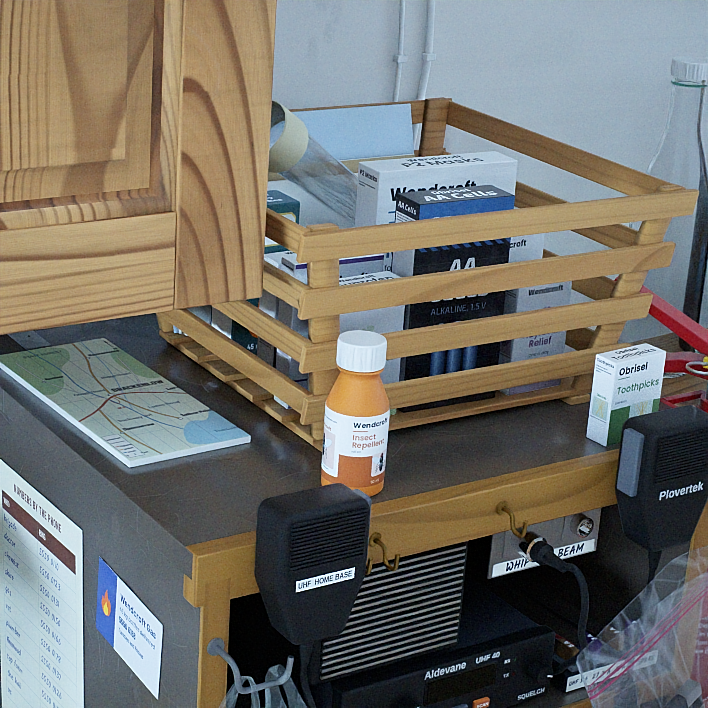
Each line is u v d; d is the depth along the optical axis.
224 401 1.239
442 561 1.146
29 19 0.938
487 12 1.523
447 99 1.444
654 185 1.246
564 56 1.588
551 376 1.241
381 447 1.095
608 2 1.596
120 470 1.118
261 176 1.053
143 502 1.076
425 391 1.180
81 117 0.975
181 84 1.004
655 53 1.649
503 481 1.140
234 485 1.108
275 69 1.423
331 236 1.065
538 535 1.166
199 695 1.049
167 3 0.988
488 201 1.187
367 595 1.118
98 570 1.151
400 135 1.424
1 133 0.951
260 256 1.072
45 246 0.988
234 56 1.016
